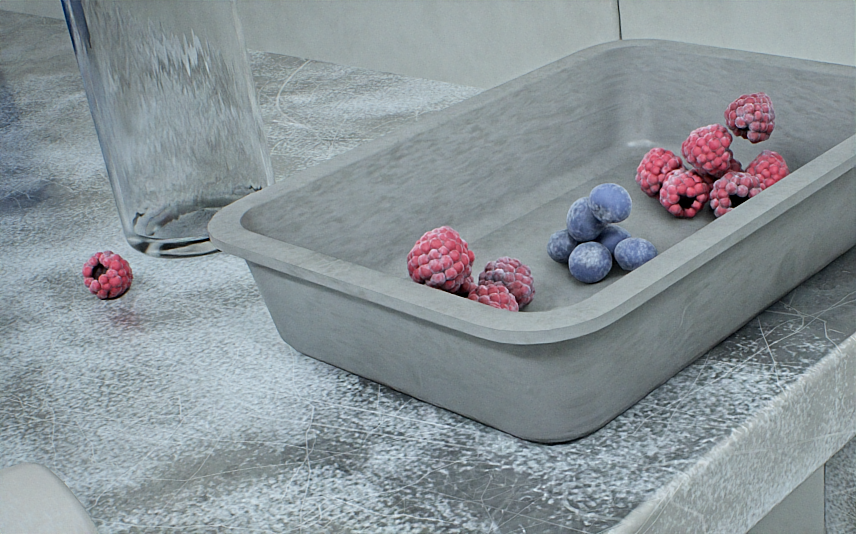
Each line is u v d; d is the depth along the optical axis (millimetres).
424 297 386
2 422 451
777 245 447
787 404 418
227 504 394
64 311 524
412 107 701
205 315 508
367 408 435
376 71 766
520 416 396
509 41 935
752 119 502
